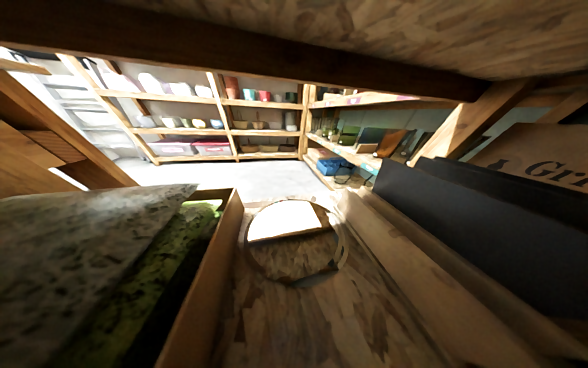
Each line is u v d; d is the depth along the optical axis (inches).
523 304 4.13
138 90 41.69
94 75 41.29
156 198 5.13
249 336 5.08
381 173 8.47
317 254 7.99
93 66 40.93
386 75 7.10
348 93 30.17
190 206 7.35
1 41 3.96
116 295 3.52
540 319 3.82
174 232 5.49
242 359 4.60
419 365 4.69
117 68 42.95
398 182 7.40
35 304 2.28
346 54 6.06
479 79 8.59
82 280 2.75
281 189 43.87
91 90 36.42
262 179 49.65
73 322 2.43
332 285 6.76
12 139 8.42
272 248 8.19
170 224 5.75
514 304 4.17
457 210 5.10
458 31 4.30
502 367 3.59
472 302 4.10
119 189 5.41
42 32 3.99
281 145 73.87
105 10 3.98
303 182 49.24
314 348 4.90
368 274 7.33
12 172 6.21
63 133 10.56
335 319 5.64
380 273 7.42
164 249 4.85
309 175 55.24
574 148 8.44
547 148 9.26
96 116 50.66
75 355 2.71
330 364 4.61
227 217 7.36
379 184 9.08
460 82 8.41
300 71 6.12
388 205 8.51
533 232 3.55
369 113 41.46
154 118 50.68
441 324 4.90
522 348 3.30
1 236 3.08
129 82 39.50
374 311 5.94
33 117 9.34
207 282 4.83
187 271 5.85
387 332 5.37
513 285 4.34
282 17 4.14
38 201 4.24
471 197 4.54
